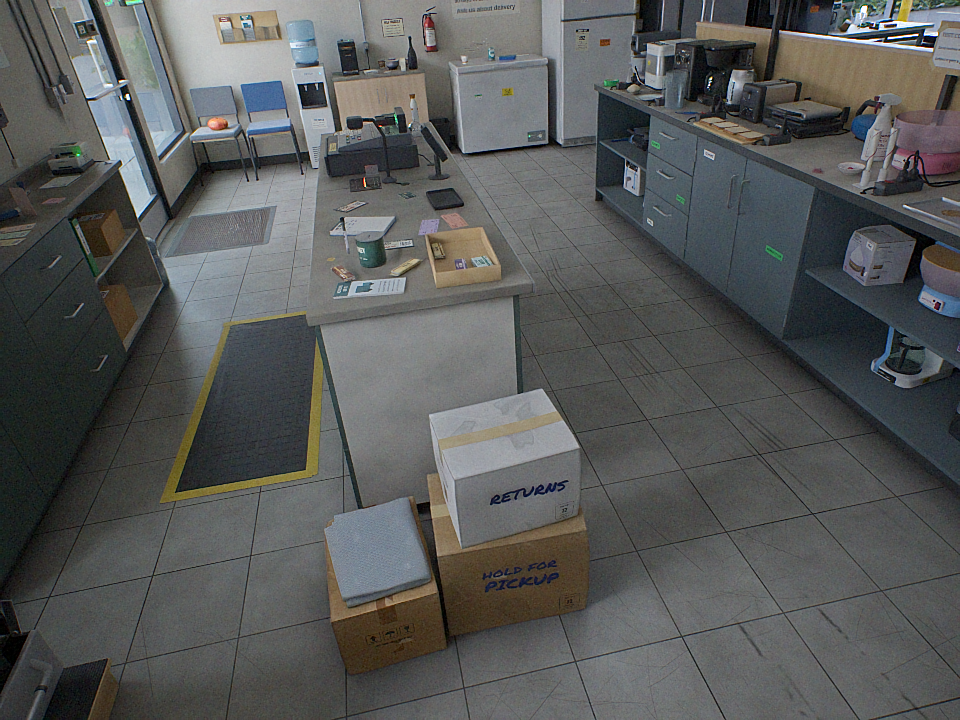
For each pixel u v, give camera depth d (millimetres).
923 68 2767
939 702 1678
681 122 3569
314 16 6319
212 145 6732
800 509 2264
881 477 2372
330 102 6507
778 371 2993
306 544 2276
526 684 1784
